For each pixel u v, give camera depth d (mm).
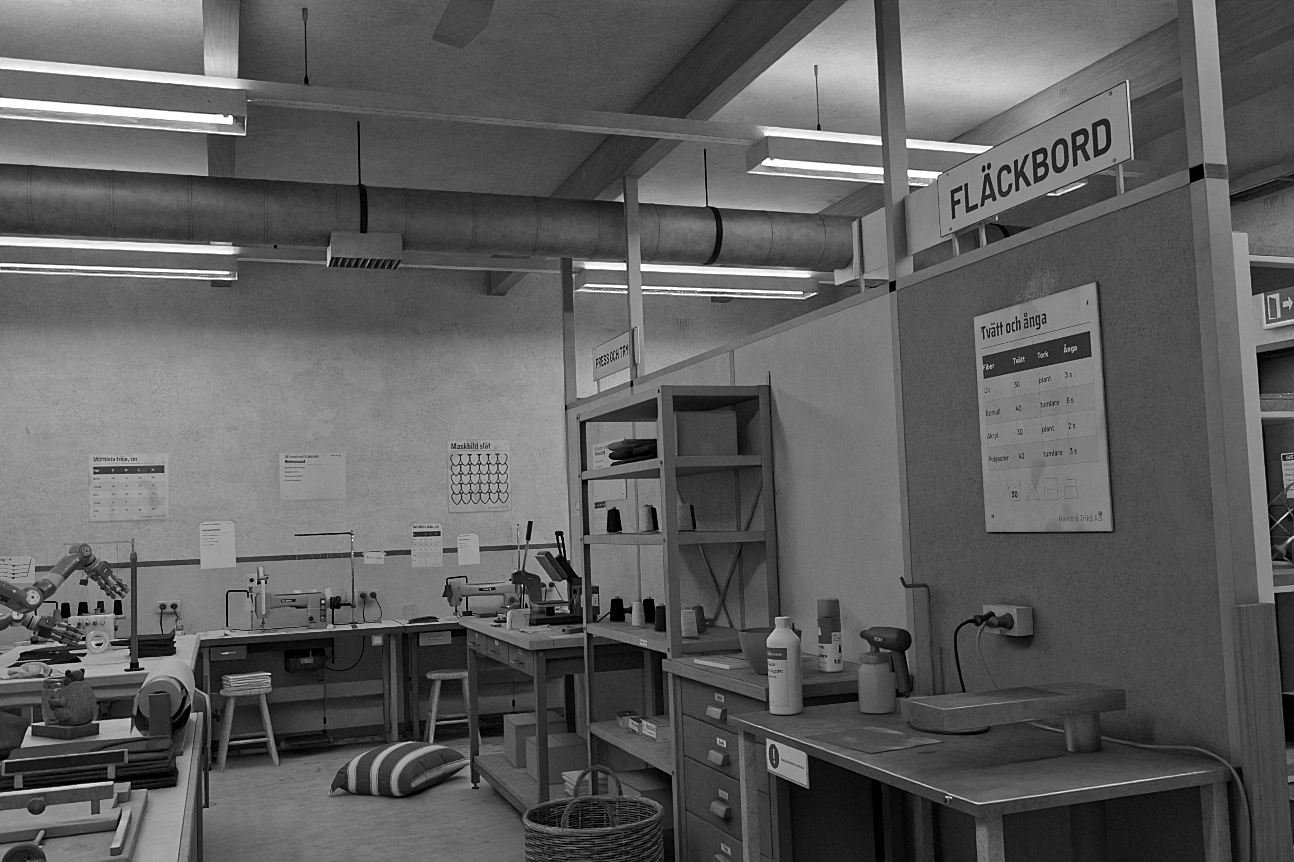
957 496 3038
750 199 6855
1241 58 4303
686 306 8681
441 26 3200
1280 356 5475
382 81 4836
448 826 5310
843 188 6698
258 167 5906
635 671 5423
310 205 5059
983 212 2938
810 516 3796
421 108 4218
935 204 3185
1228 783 2229
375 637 7138
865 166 4888
